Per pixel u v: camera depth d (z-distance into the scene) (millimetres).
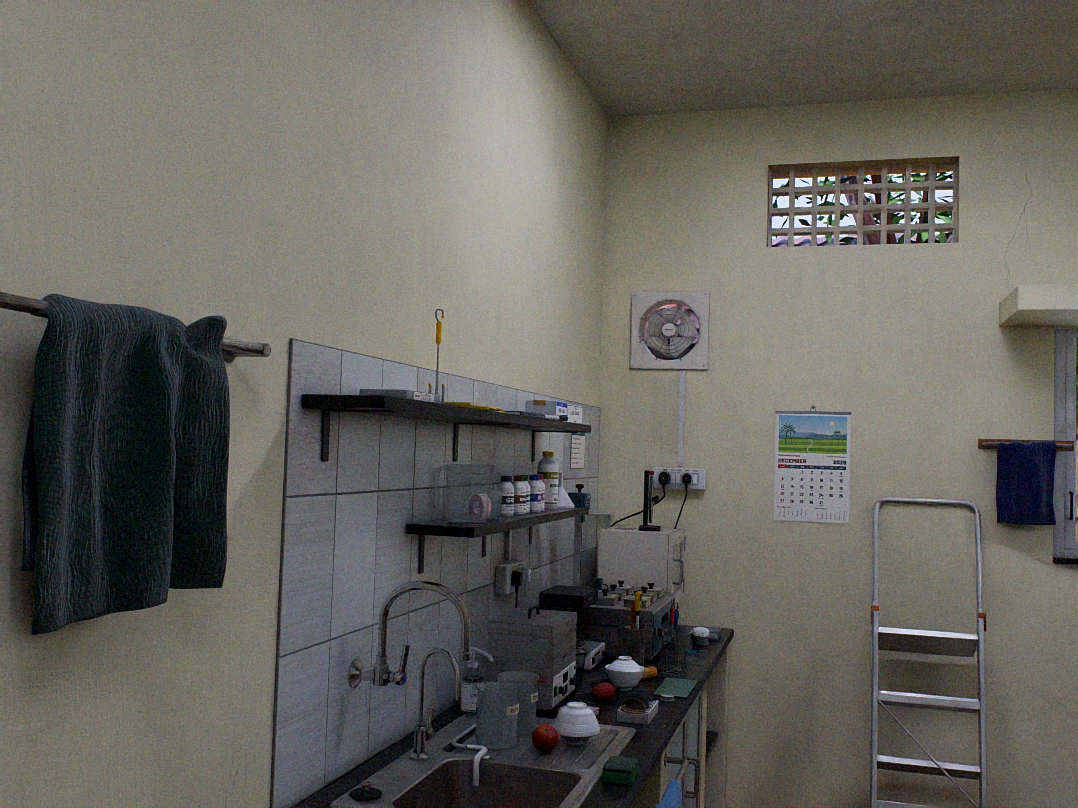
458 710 2733
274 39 1863
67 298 1283
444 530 2420
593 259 4275
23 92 1294
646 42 3656
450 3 2687
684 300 4323
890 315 4095
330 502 2085
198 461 1511
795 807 4095
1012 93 4008
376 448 2288
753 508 4209
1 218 1265
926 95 4086
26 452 1242
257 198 1819
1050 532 3883
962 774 3689
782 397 4200
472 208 2874
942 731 3954
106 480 1362
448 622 2730
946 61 3733
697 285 4327
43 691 1345
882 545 4056
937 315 4044
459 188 2774
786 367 4202
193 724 1663
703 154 4351
